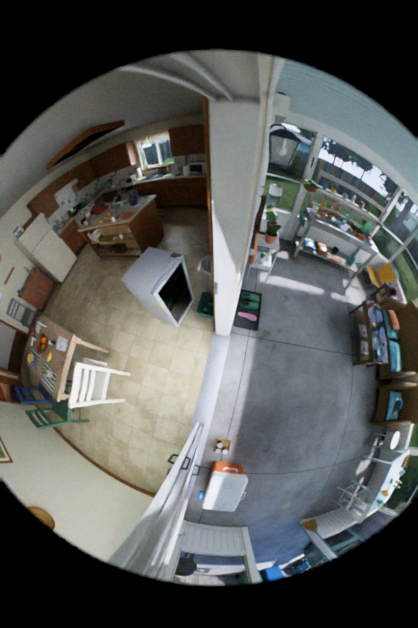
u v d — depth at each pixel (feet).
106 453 4.044
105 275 7.892
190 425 4.950
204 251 8.293
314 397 5.193
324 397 5.142
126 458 4.095
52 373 3.184
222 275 2.795
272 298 7.051
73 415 4.595
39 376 3.081
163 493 1.006
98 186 8.817
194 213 10.112
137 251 7.891
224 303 3.781
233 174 1.119
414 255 9.365
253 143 0.751
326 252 7.215
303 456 4.110
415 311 3.704
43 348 3.370
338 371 5.546
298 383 5.493
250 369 5.811
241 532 1.977
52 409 3.323
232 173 1.110
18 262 4.126
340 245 7.489
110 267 8.137
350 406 4.779
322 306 6.882
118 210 5.985
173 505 0.888
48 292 7.232
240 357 6.009
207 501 2.664
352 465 3.242
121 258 8.392
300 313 6.734
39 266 5.885
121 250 7.696
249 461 4.259
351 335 6.207
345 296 7.153
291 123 2.256
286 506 2.842
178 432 4.816
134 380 5.604
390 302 5.013
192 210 10.333
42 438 2.439
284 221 7.670
